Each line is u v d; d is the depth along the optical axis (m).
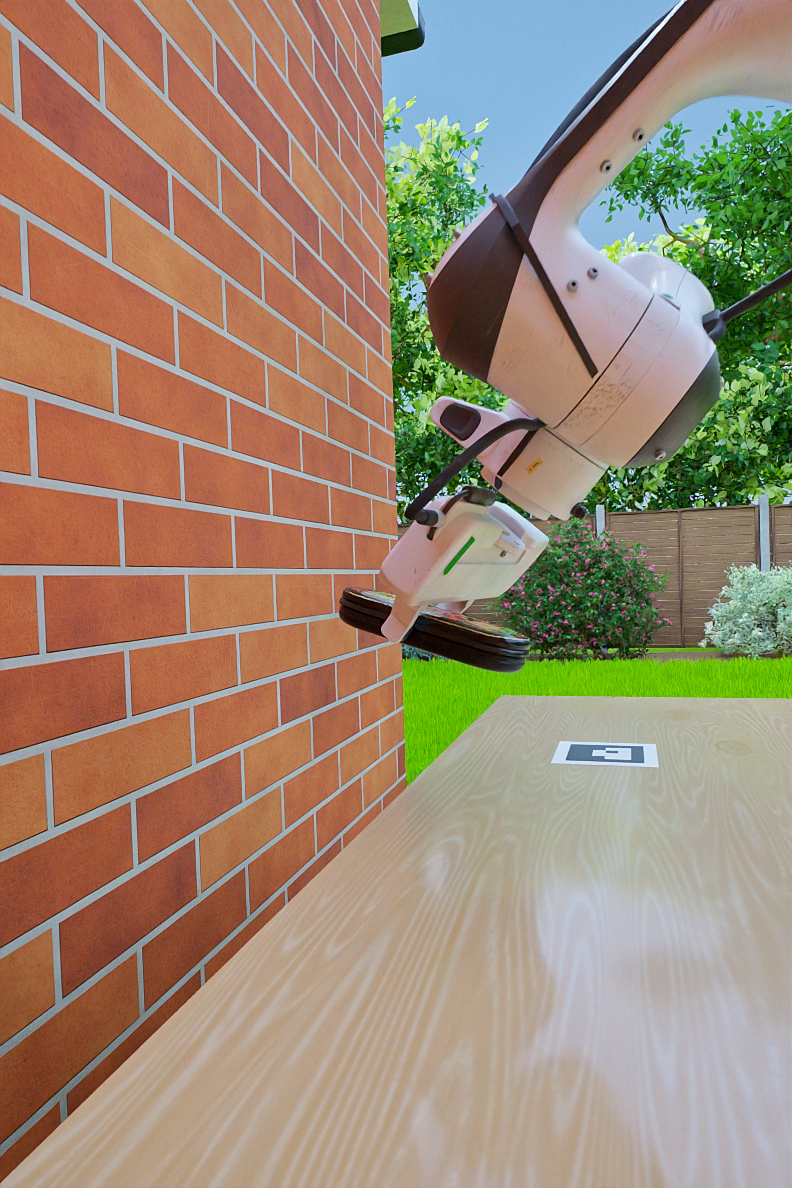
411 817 0.533
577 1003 0.295
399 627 0.577
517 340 0.425
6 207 0.617
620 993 0.301
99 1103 0.247
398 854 0.462
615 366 0.419
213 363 0.926
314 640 1.205
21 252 0.631
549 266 0.412
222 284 0.953
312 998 0.305
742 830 0.483
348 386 1.389
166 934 0.802
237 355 0.985
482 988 0.308
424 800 0.573
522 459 0.531
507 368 0.440
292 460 1.142
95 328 0.718
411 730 4.389
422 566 0.507
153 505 0.800
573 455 0.525
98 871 0.702
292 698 1.120
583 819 0.516
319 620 1.227
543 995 0.301
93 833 0.697
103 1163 0.221
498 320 0.420
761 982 0.305
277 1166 0.217
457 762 0.688
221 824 0.916
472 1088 0.248
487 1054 0.265
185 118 0.880
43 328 0.653
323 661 1.239
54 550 0.659
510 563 0.642
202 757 0.879
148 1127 0.235
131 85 0.782
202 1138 0.230
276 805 1.060
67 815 0.665
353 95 1.459
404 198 14.445
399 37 2.019
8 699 0.605
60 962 0.653
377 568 1.525
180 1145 0.227
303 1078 0.256
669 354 0.417
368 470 1.486
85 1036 0.680
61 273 0.676
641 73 0.386
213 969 0.890
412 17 1.935
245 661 0.985
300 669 1.151
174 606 0.832
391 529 1.625
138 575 0.772
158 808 0.794
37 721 0.634
